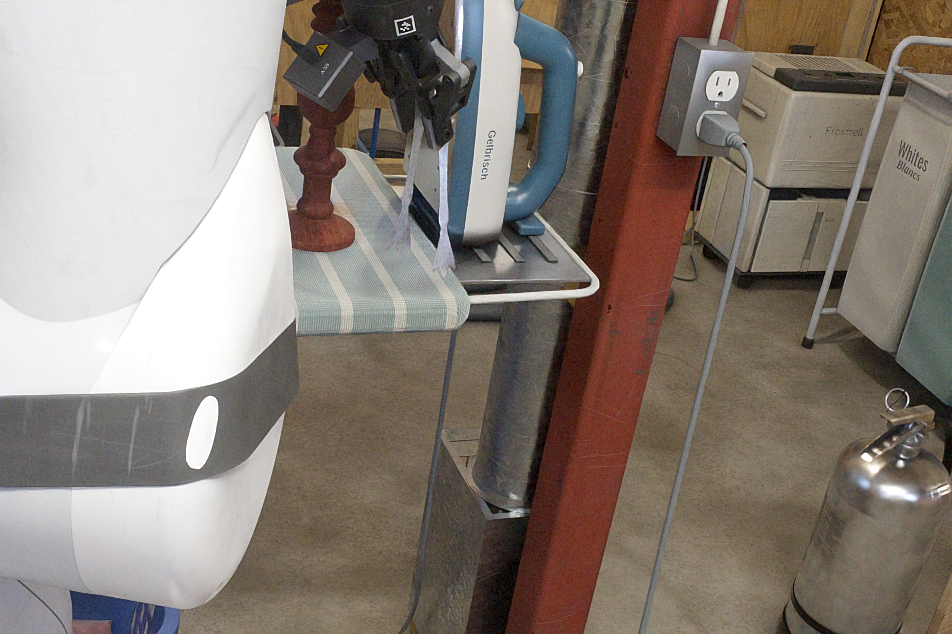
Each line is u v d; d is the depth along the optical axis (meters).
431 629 1.749
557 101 1.154
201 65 0.329
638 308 1.314
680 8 1.157
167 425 0.323
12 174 0.324
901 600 1.889
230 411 0.337
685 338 3.021
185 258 0.340
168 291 0.336
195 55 0.327
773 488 2.478
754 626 2.085
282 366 0.393
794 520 2.387
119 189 0.325
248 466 0.378
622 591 2.117
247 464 0.376
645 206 1.253
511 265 1.145
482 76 1.090
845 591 1.885
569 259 1.177
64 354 0.328
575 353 1.372
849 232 3.326
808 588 1.942
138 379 0.327
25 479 0.328
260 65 0.350
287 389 0.400
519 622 1.543
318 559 2.072
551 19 3.075
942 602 1.973
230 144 0.345
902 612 1.914
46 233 0.325
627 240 1.266
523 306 1.456
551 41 1.120
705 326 3.098
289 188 1.188
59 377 0.326
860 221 3.320
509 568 1.590
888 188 2.810
